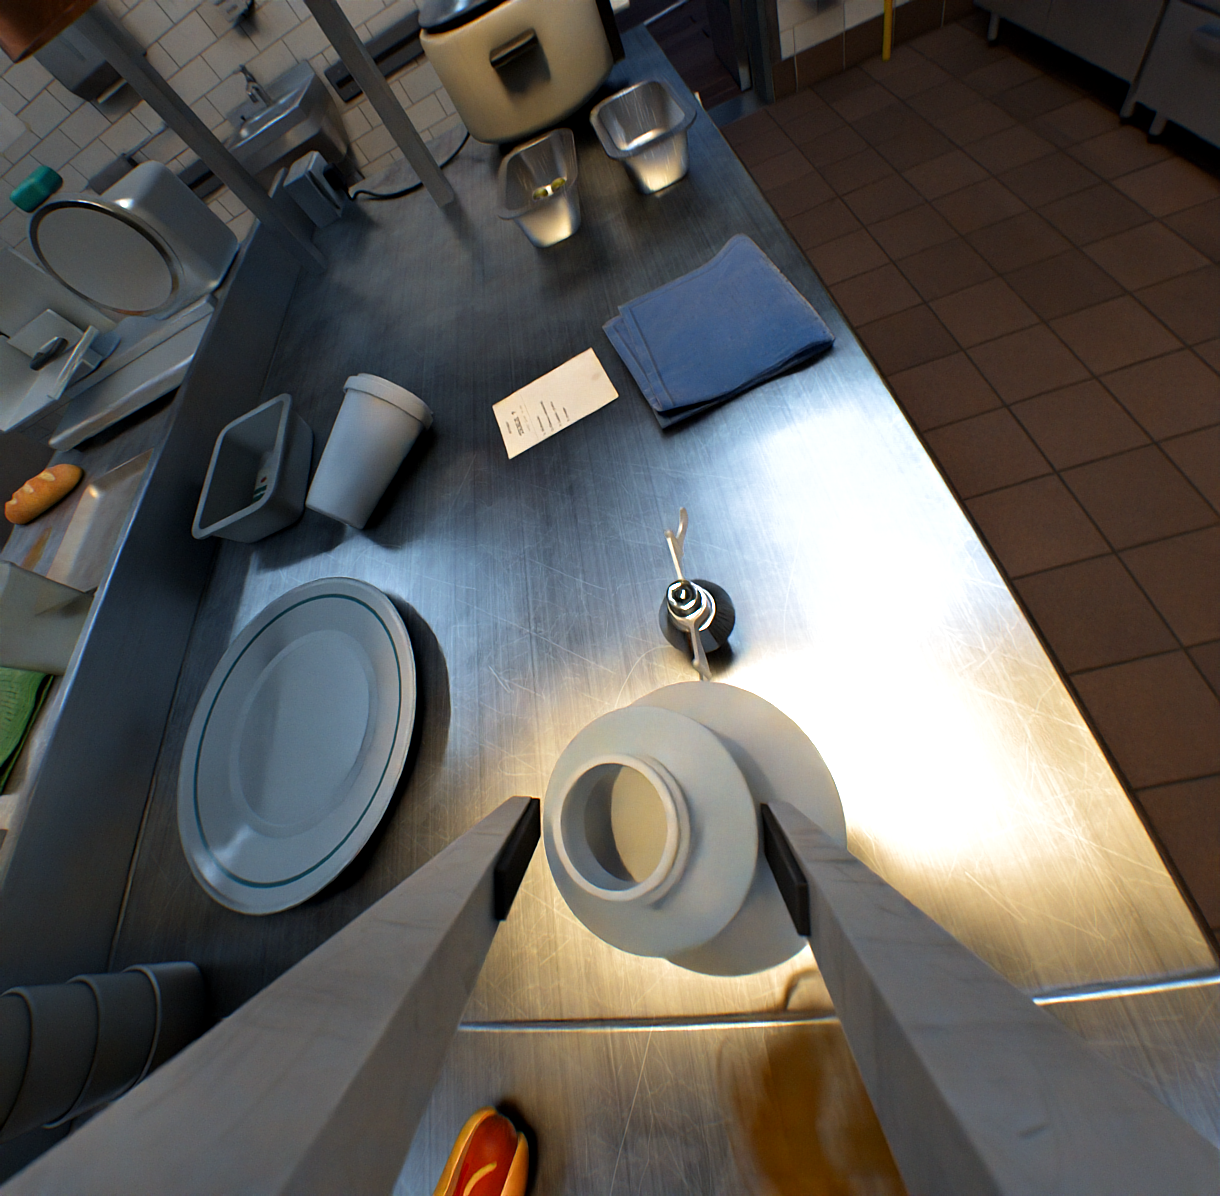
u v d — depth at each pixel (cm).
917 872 25.2
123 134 197.8
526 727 37.2
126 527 55.1
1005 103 166.3
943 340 135.1
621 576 39.9
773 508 37.7
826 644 32.1
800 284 46.7
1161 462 102.2
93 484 84.4
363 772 39.6
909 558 32.4
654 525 40.9
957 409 125.1
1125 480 103.5
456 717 39.7
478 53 69.3
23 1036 27.2
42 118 188.8
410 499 53.5
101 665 48.3
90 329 94.5
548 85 72.9
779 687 32.0
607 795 15.5
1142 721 85.5
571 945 29.6
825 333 41.6
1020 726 26.3
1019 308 130.7
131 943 41.3
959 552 31.4
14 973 35.8
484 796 35.9
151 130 198.3
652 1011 26.6
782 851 9.4
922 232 154.6
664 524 40.6
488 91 73.6
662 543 39.9
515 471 49.5
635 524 41.6
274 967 35.7
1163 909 21.1
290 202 100.2
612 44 76.4
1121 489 103.1
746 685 32.8
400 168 102.1
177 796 44.3
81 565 76.0
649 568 39.3
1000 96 168.7
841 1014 6.8
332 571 53.1
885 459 36.1
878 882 7.9
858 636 31.5
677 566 30.5
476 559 46.3
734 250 48.5
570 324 56.8
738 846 10.0
